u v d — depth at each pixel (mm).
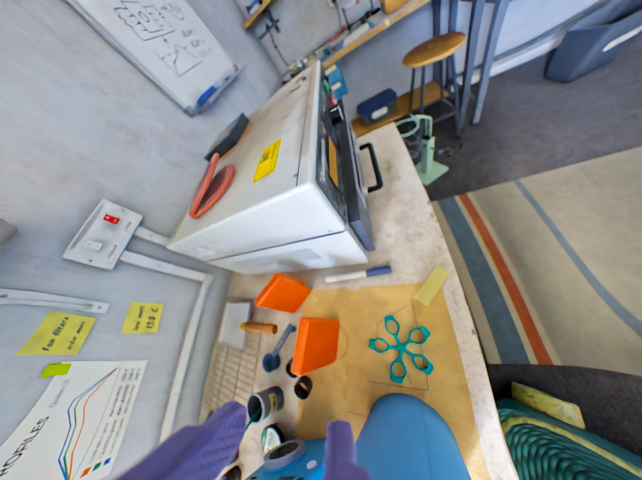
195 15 608
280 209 170
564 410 374
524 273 633
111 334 290
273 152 209
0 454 174
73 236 270
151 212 403
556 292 548
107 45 345
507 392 514
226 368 394
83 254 268
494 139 942
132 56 385
